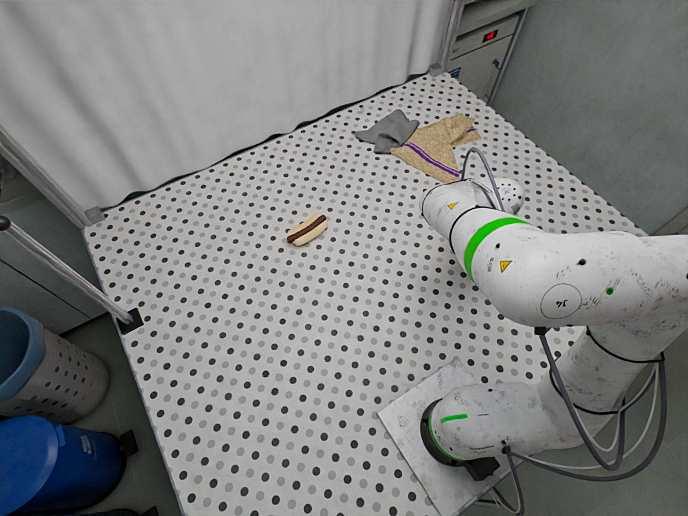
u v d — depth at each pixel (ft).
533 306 1.563
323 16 4.107
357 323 3.688
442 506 2.925
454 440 2.497
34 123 3.386
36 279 5.094
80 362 5.425
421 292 3.847
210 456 3.135
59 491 4.380
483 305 3.776
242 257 4.052
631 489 5.362
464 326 3.670
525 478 5.420
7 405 4.573
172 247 4.115
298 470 3.083
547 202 4.397
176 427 3.243
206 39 3.650
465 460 2.908
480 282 1.845
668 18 5.147
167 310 3.760
